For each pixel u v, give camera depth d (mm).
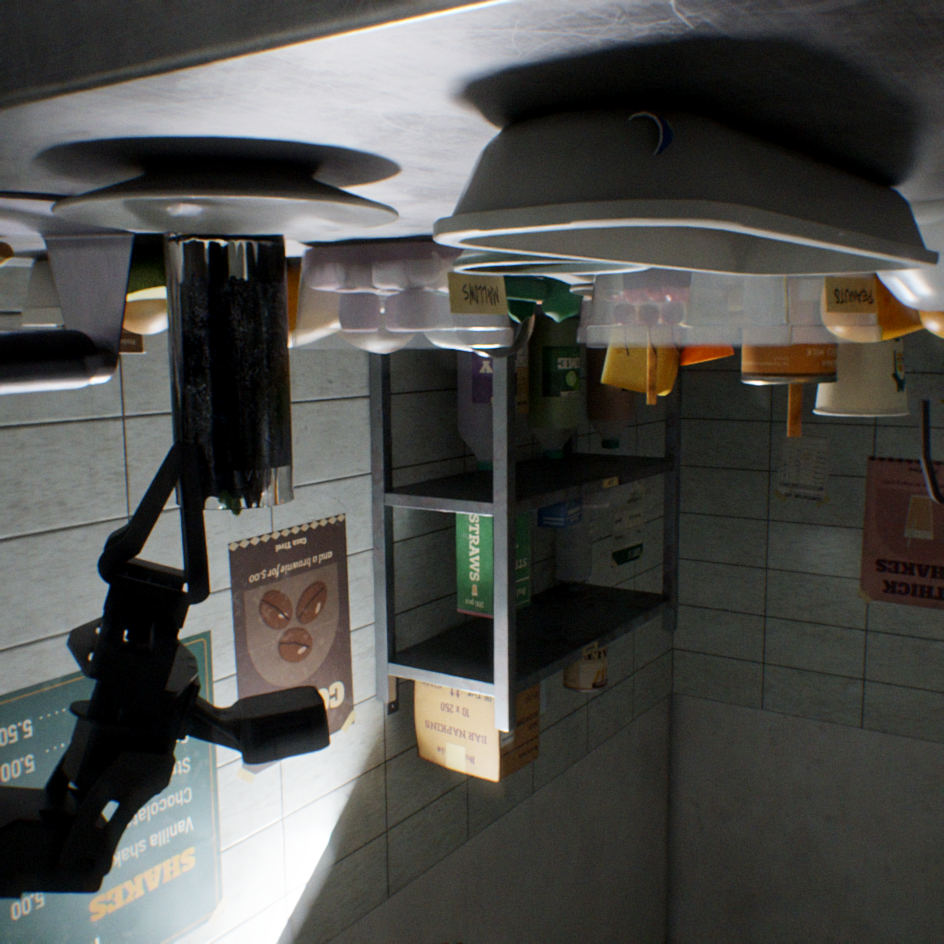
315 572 1923
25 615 1432
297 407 1856
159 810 1651
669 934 3530
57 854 510
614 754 3078
